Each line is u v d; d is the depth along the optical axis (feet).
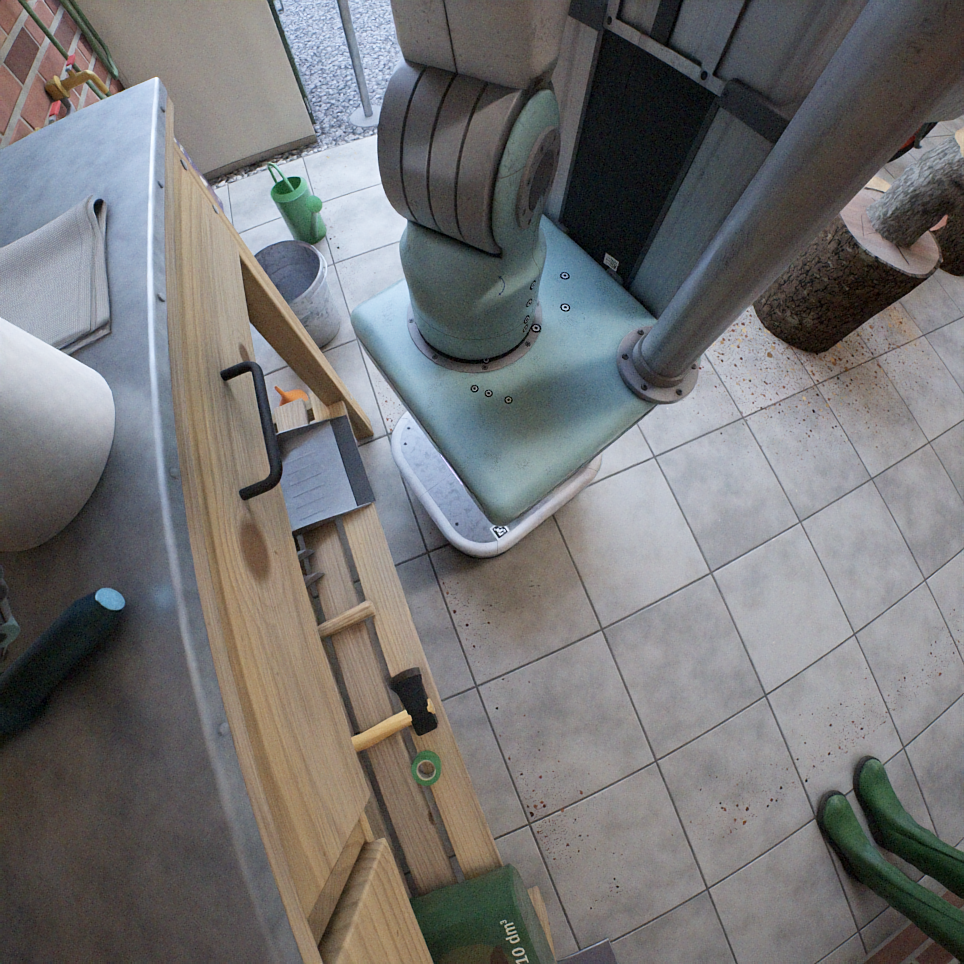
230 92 4.000
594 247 1.240
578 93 0.899
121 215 0.751
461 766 2.186
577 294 1.213
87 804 0.428
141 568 0.527
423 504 2.695
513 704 3.011
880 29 0.308
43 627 0.497
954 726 2.822
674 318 0.879
